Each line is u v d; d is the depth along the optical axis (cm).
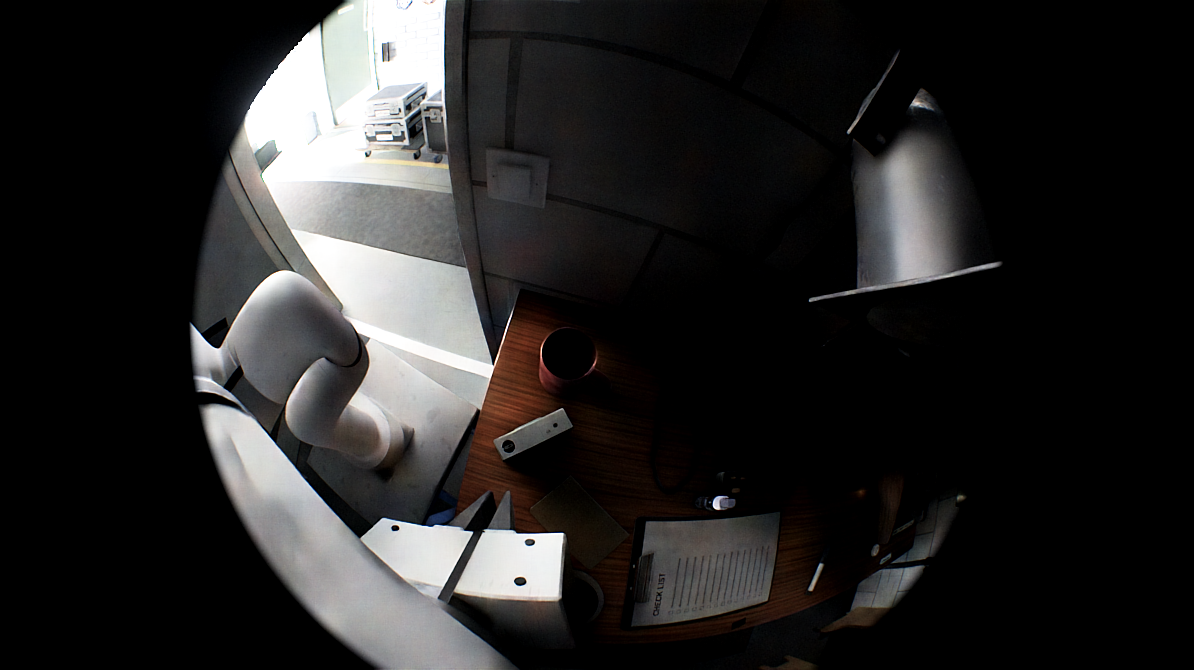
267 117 144.3
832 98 19.0
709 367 59.4
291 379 14.2
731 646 88.2
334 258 146.2
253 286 60.3
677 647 88.6
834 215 31.8
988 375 10.3
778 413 58.4
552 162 35.7
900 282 8.9
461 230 47.2
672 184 35.6
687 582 39.6
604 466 47.9
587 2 17.3
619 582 38.8
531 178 37.2
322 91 158.2
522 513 41.9
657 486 47.8
